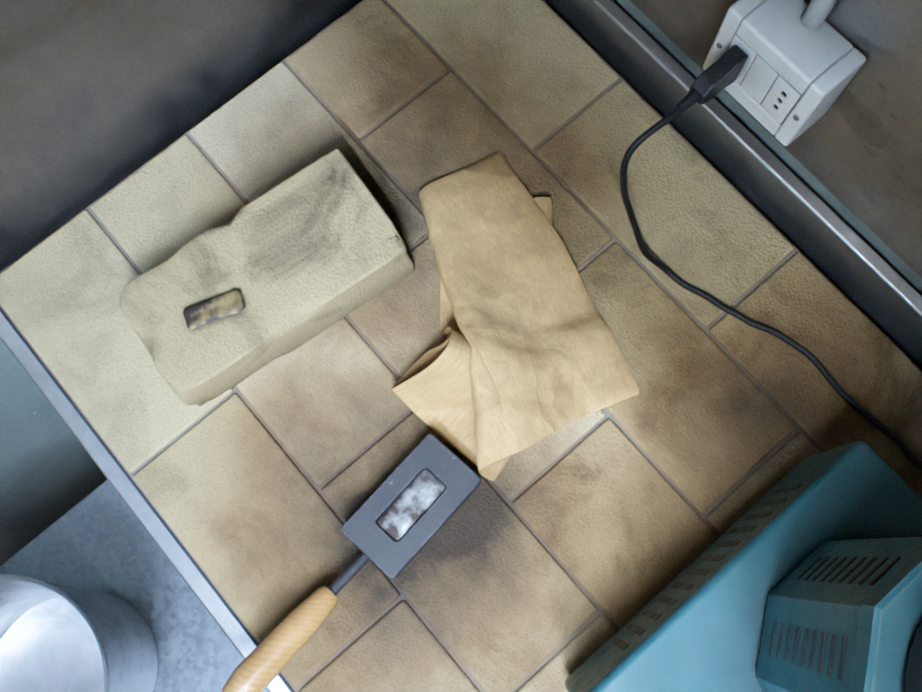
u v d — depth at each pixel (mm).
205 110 900
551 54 847
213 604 798
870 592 458
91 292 801
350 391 774
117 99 798
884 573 466
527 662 718
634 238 802
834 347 774
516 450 717
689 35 779
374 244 737
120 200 821
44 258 809
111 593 1210
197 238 742
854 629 452
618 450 757
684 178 814
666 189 812
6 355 1012
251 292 730
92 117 794
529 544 740
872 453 626
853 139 697
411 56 850
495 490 755
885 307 779
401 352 782
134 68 782
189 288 732
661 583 730
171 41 787
